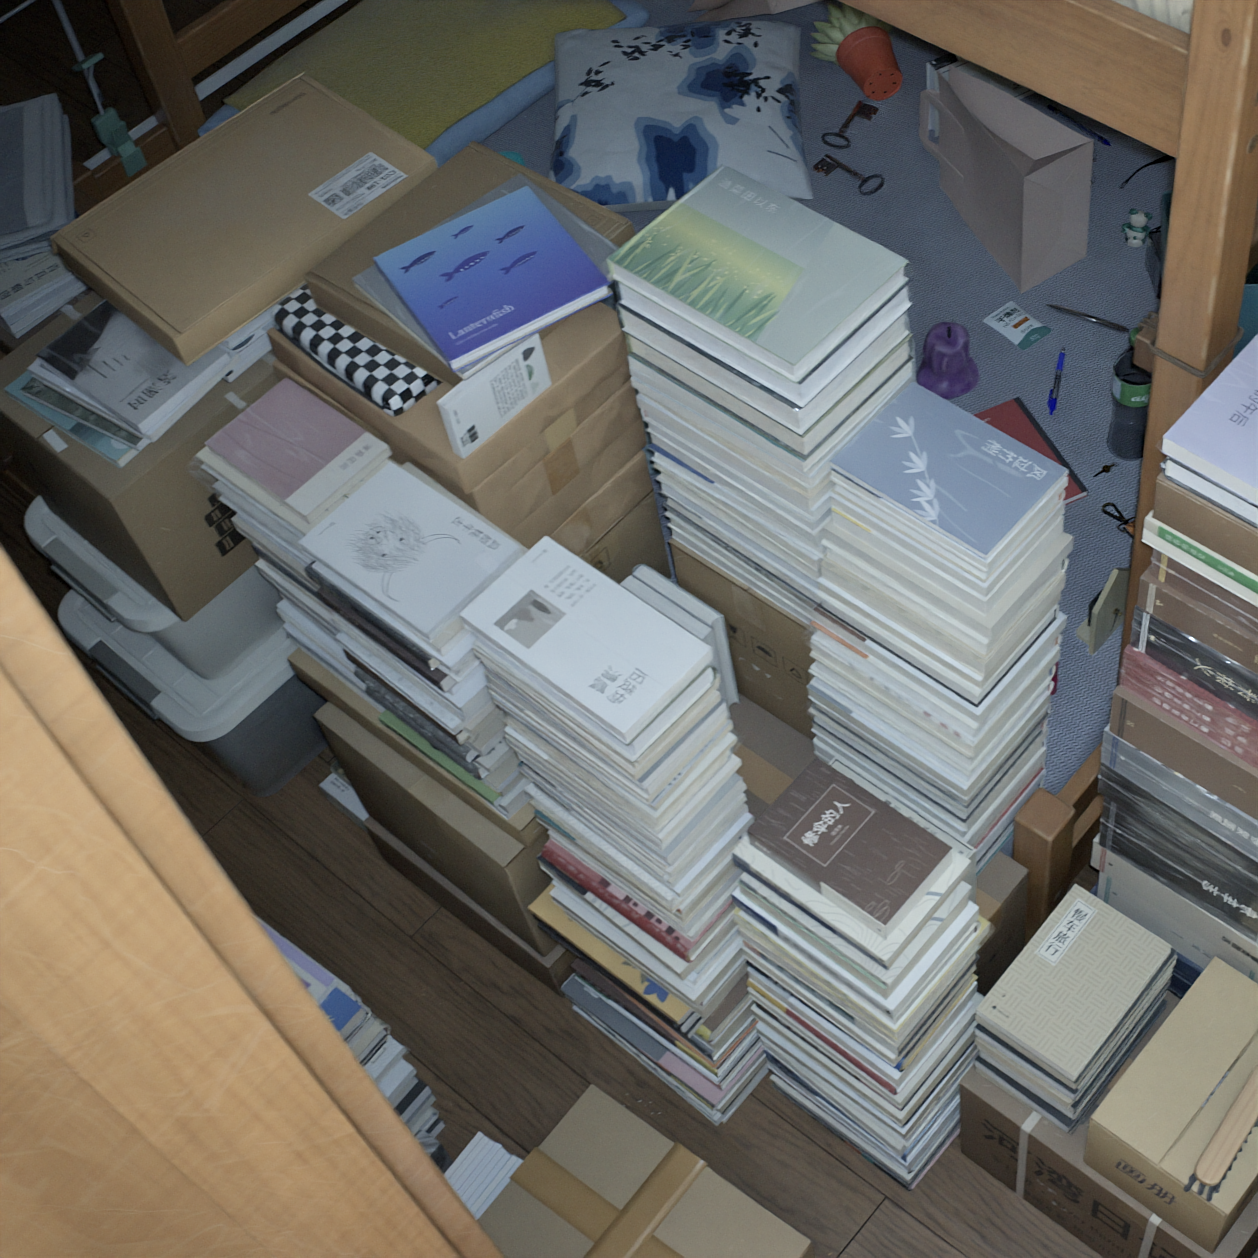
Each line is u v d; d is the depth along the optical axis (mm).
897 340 2030
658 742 1821
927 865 1937
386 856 2766
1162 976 2217
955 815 2238
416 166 2282
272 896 2768
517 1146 2535
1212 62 1591
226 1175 722
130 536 2271
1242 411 1711
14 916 548
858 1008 2067
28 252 2701
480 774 2254
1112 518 2734
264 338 2297
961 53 1803
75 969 584
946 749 2164
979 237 3081
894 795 2310
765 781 2478
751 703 2552
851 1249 2447
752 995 2289
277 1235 780
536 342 2076
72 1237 657
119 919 591
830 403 1978
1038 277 3011
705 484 2198
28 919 554
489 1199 2260
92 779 567
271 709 2730
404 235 2164
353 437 2155
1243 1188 2061
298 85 2390
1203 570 1784
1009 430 2818
